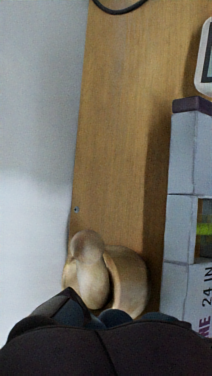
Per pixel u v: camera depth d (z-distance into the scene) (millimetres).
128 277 339
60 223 482
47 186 466
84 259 303
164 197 377
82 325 152
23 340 97
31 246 453
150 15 406
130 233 404
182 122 295
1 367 91
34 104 449
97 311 383
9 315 434
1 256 426
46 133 463
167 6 390
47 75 460
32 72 445
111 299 387
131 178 409
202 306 297
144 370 85
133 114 414
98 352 90
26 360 89
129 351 90
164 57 388
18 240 441
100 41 461
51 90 465
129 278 339
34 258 456
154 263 379
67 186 487
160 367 86
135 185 404
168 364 87
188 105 292
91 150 457
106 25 455
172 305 288
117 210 420
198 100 287
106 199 433
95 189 447
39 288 462
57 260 480
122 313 190
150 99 398
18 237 440
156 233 380
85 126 468
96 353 90
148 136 397
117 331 99
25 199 446
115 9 446
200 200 348
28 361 88
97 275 329
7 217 430
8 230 431
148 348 91
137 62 415
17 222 439
